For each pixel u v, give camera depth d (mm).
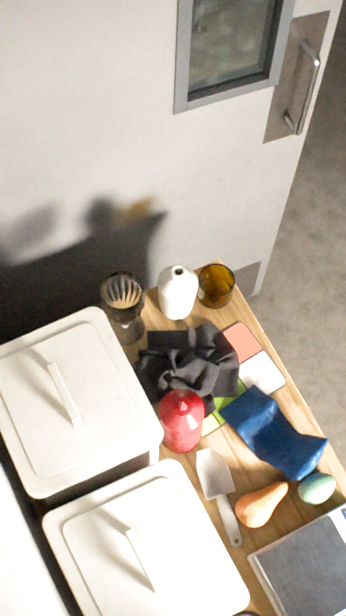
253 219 1931
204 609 1028
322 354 2370
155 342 1447
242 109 1453
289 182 1827
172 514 1094
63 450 1135
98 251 1730
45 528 1080
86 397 1176
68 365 1200
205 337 1438
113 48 1140
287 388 1411
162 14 1113
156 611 1025
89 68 1160
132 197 1581
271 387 1410
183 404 1152
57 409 1166
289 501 1311
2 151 1254
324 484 1270
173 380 1366
